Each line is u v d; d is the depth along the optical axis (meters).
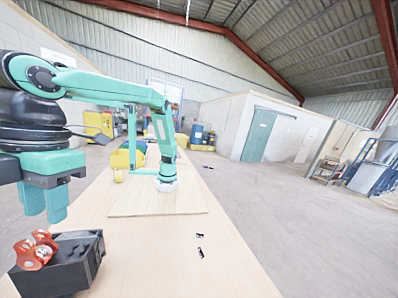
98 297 0.280
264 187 2.693
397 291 1.088
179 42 6.304
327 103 9.422
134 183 0.720
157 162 1.120
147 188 0.693
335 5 4.331
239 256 0.422
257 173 3.508
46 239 0.218
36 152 0.144
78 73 0.168
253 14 5.696
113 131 4.364
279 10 5.158
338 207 2.375
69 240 0.268
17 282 0.218
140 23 5.557
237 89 8.473
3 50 0.122
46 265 0.222
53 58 0.421
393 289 1.099
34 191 0.183
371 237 1.709
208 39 6.722
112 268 0.334
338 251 1.394
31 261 0.201
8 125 0.133
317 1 4.469
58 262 0.229
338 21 4.820
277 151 5.092
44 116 0.148
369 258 1.372
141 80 6.311
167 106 0.457
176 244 0.426
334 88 8.553
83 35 5.069
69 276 0.244
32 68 0.129
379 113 7.186
